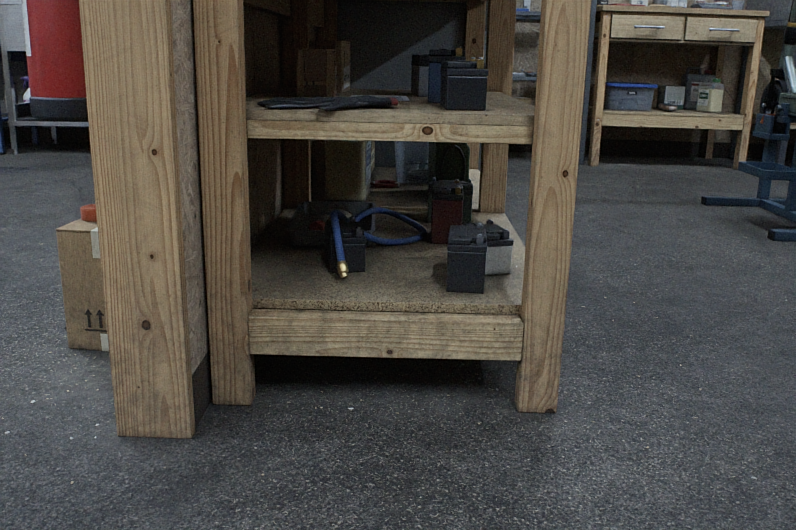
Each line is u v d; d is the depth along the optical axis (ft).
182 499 3.397
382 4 8.915
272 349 4.215
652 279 6.962
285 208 6.748
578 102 3.818
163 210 3.593
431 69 4.722
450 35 9.004
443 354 4.209
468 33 8.853
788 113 9.404
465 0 8.751
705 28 13.341
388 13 8.943
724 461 3.810
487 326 4.160
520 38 15.302
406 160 9.427
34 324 5.493
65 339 5.226
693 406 4.419
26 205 9.621
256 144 5.509
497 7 6.271
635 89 15.025
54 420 4.082
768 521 3.307
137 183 3.558
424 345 4.196
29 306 5.872
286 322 4.169
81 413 4.171
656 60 15.381
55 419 4.094
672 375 4.851
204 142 3.900
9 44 13.565
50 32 3.767
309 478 3.596
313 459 3.766
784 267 7.466
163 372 3.827
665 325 5.764
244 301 4.138
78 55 3.824
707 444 3.980
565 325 5.724
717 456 3.858
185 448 3.837
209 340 4.207
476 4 8.761
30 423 4.040
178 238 3.632
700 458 3.837
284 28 6.340
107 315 3.745
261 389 4.533
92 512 3.277
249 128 4.023
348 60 5.986
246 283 4.116
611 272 7.162
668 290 6.640
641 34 13.388
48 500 3.352
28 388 4.457
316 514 3.314
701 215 9.891
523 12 13.550
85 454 3.749
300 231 5.368
